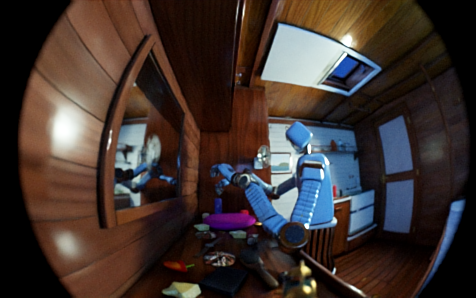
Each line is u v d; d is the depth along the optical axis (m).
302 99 1.667
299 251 0.351
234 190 1.196
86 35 0.067
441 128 0.420
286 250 0.341
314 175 0.514
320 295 0.170
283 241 0.340
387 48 0.547
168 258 0.355
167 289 0.181
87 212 0.121
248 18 0.658
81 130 0.125
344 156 2.104
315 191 0.465
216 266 0.357
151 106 0.369
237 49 0.472
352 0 0.326
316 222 0.598
